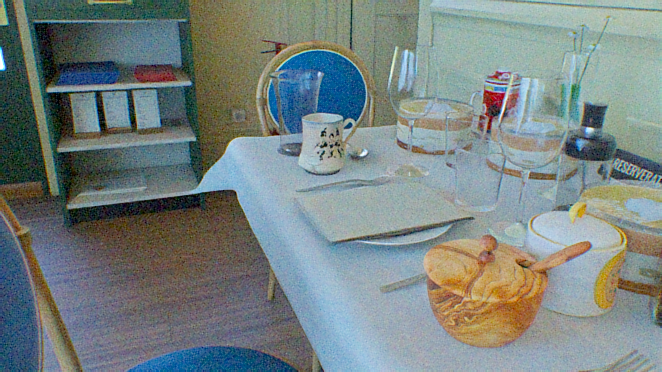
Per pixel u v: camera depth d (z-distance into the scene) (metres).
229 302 1.862
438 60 1.785
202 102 2.849
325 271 0.621
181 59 2.707
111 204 2.464
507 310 0.467
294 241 0.701
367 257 0.660
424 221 0.703
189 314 1.794
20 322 0.650
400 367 0.470
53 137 2.245
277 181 0.888
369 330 0.518
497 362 0.485
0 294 0.612
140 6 2.186
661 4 1.028
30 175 2.858
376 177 0.926
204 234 2.344
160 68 2.510
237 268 2.077
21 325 0.650
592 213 0.620
